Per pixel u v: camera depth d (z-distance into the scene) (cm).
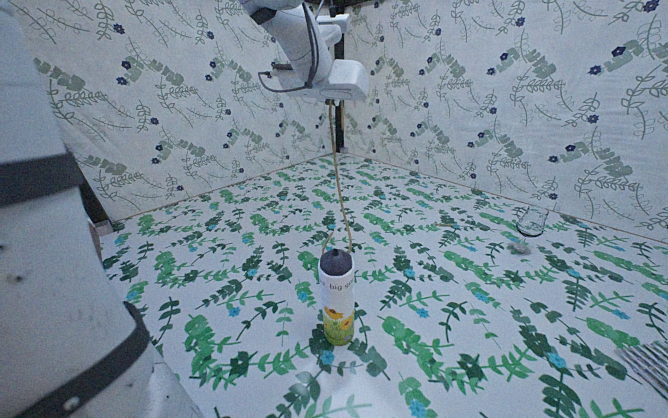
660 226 69.5
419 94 106.5
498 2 77.4
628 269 61.7
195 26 83.2
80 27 66.0
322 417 36.7
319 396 39.1
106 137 77.3
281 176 121.2
